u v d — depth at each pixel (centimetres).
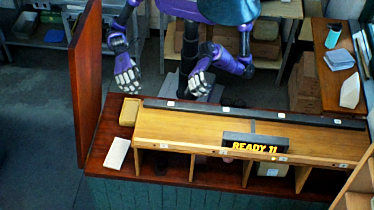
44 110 389.5
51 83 411.3
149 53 444.7
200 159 254.3
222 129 229.3
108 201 282.6
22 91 403.1
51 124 379.6
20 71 419.7
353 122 232.7
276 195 243.2
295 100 382.1
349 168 216.7
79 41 176.3
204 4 161.3
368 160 189.5
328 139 228.2
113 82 415.9
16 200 330.8
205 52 265.4
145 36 419.3
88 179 266.2
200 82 253.7
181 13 292.9
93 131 258.8
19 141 366.4
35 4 360.3
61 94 402.9
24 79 413.1
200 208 276.7
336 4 380.2
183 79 348.2
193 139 224.2
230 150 215.3
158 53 445.4
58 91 405.1
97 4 199.3
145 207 283.9
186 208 278.8
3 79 411.8
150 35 462.6
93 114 246.9
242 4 157.6
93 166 247.9
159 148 219.7
